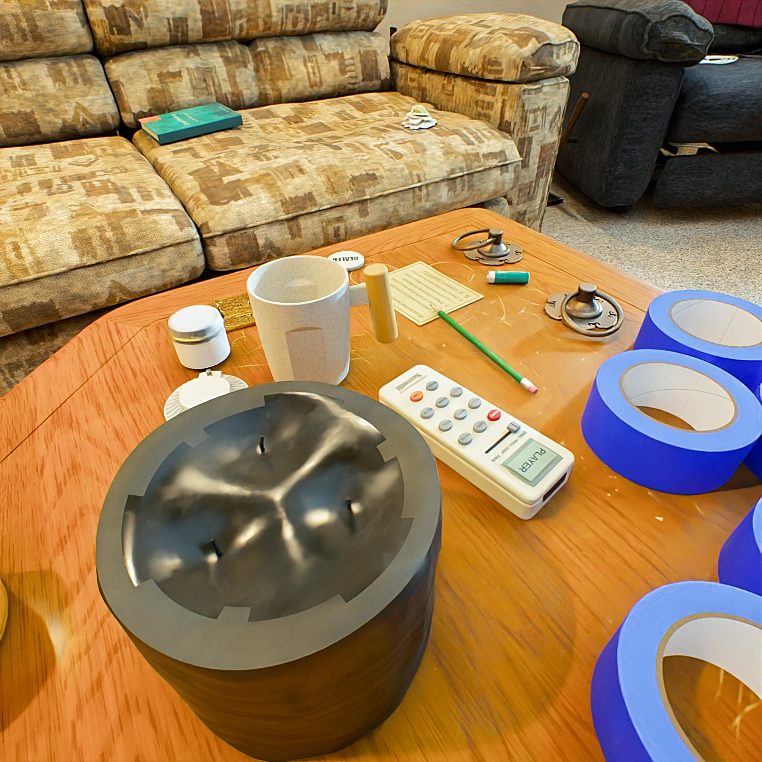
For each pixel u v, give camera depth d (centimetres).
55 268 85.2
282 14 138.6
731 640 25.2
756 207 196.0
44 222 87.3
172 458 23.6
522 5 235.3
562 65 132.7
